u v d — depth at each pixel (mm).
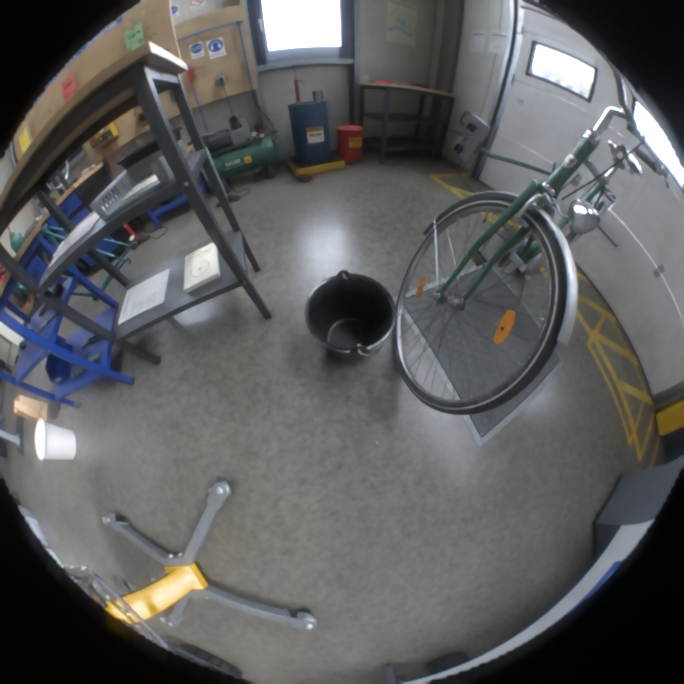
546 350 268
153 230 1525
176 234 1415
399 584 374
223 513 526
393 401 747
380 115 1601
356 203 1435
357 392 771
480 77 1003
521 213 318
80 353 651
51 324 378
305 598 349
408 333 888
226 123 1428
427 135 2045
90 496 404
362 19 785
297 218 1357
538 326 870
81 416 640
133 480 532
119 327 611
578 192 858
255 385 793
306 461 646
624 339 749
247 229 1331
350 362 834
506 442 617
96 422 643
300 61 1074
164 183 339
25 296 911
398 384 779
